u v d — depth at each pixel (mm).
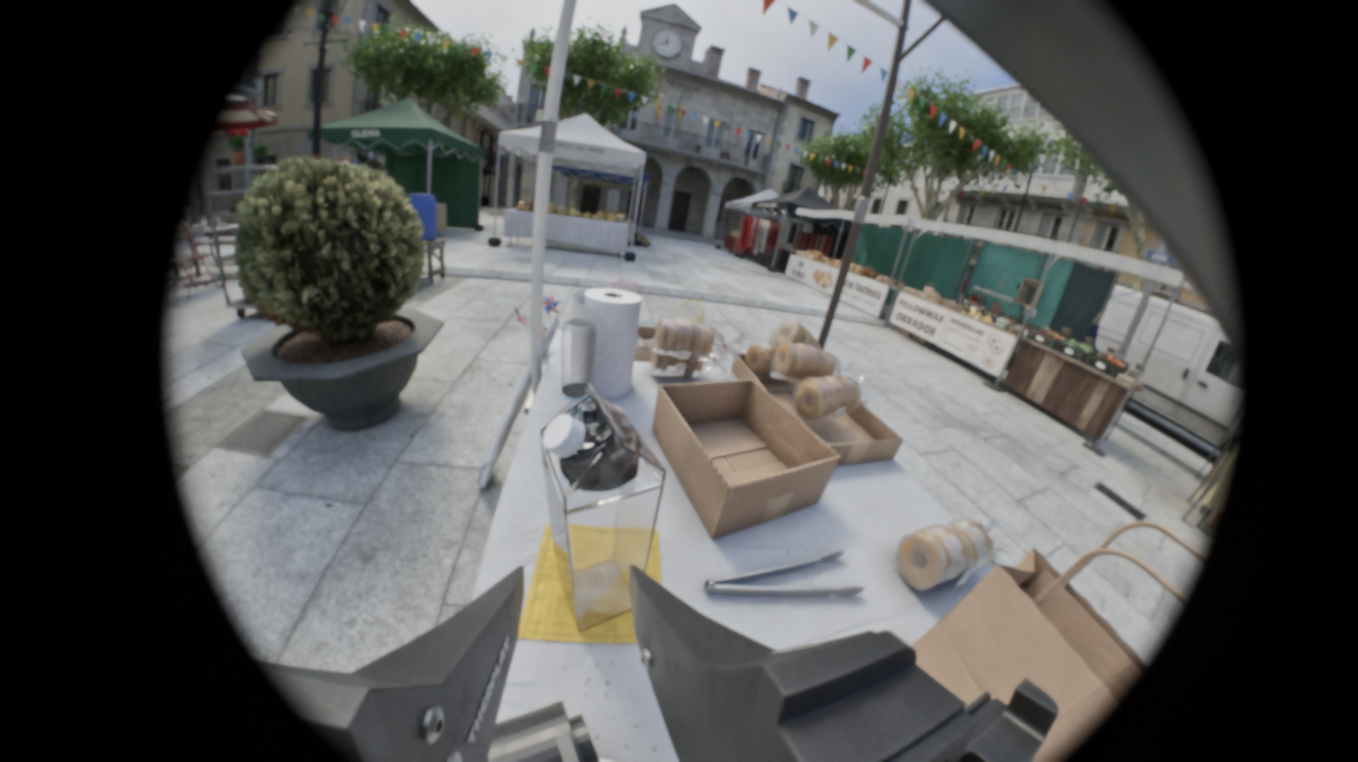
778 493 469
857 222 952
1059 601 182
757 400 703
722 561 417
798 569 417
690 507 498
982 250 6156
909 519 537
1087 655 145
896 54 750
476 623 56
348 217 935
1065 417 3161
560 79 624
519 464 501
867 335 5340
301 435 1137
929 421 2689
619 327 685
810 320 5472
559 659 265
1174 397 3337
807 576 411
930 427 2581
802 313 5800
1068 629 167
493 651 58
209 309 1773
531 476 485
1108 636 137
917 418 2703
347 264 973
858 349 4402
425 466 1260
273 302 842
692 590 370
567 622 302
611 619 317
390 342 1377
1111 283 3758
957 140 9178
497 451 1109
